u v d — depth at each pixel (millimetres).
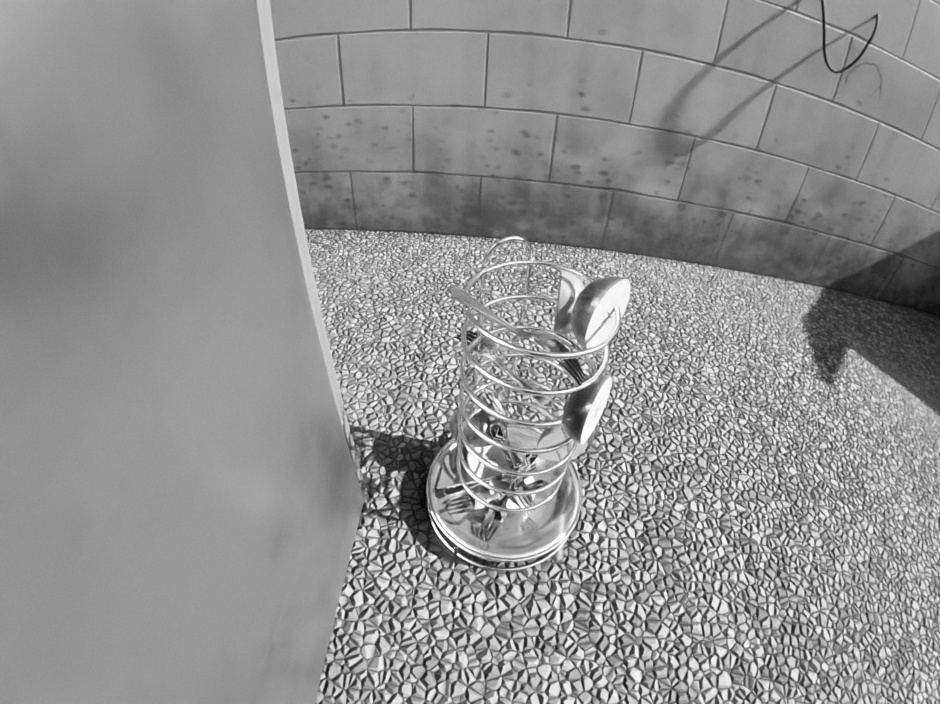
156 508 187
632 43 881
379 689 471
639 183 1141
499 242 440
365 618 540
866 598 508
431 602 561
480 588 578
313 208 1322
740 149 1010
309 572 410
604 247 1303
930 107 743
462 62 976
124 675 149
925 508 614
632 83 952
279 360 325
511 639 524
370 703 457
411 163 1190
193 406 218
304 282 357
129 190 151
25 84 88
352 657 499
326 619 466
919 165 869
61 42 96
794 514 643
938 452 717
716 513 656
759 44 804
